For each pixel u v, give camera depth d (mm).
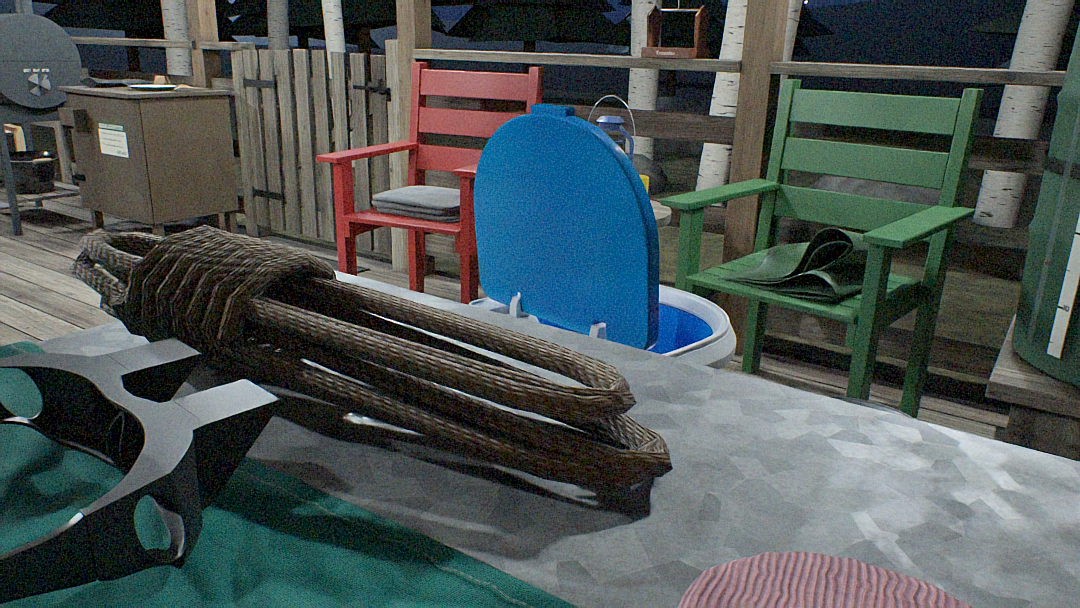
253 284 329
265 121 3885
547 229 1284
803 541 250
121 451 256
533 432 277
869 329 1835
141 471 214
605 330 1268
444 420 286
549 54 2858
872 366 1896
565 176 1217
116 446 267
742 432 320
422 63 3064
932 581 233
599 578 230
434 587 223
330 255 3847
